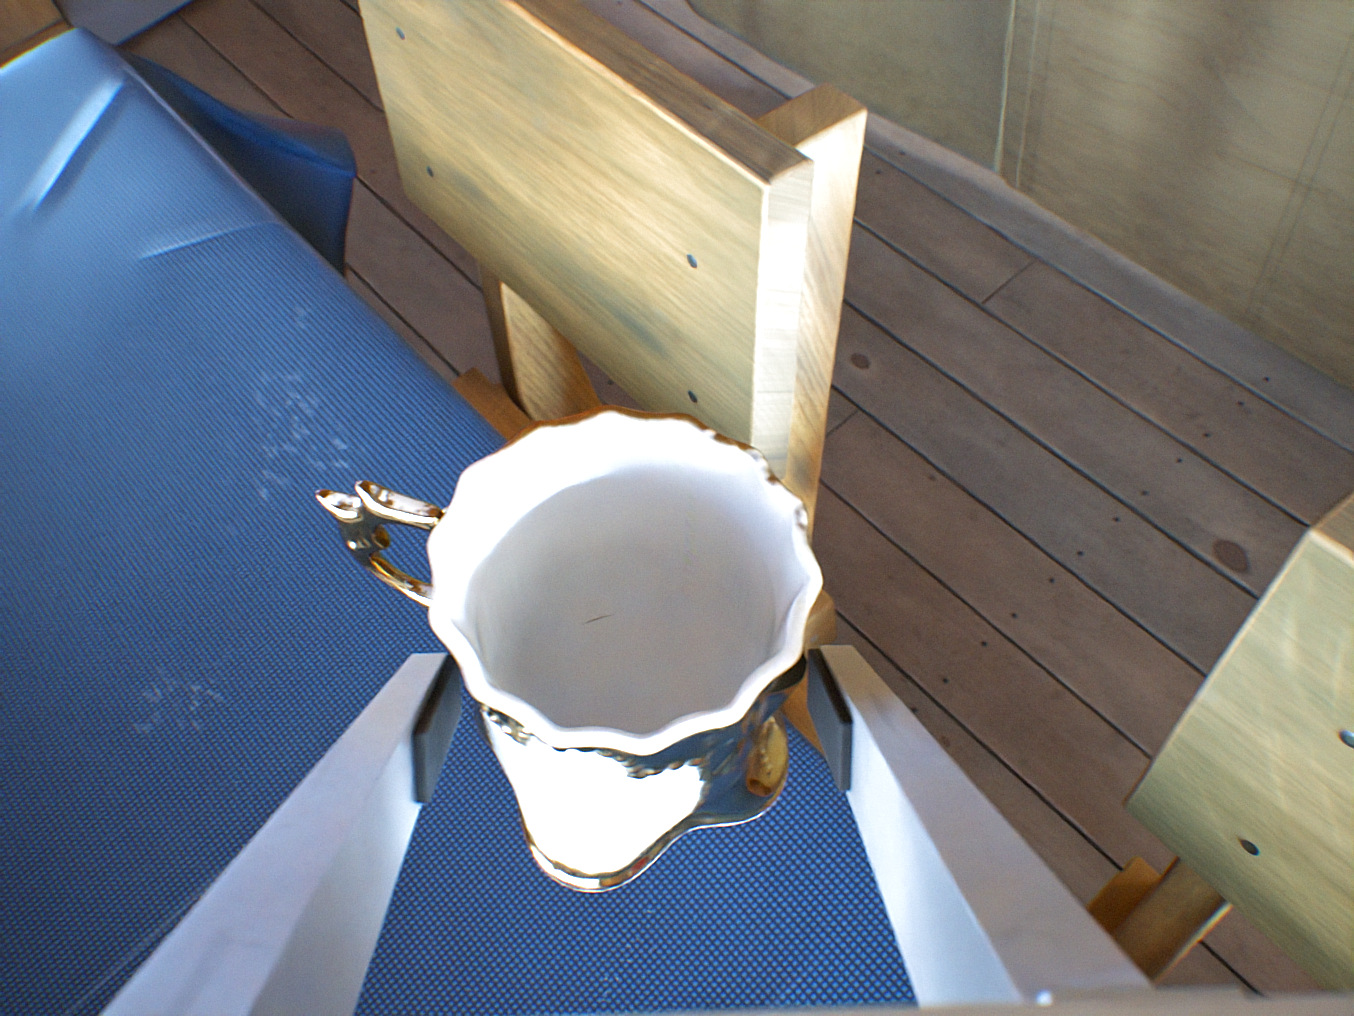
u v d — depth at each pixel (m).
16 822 0.533
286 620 0.566
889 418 1.501
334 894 0.124
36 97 0.798
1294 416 1.422
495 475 0.193
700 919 0.467
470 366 1.643
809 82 1.837
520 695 0.234
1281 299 1.406
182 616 0.575
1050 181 1.581
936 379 1.521
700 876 0.475
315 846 0.127
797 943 0.457
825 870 0.468
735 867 0.475
